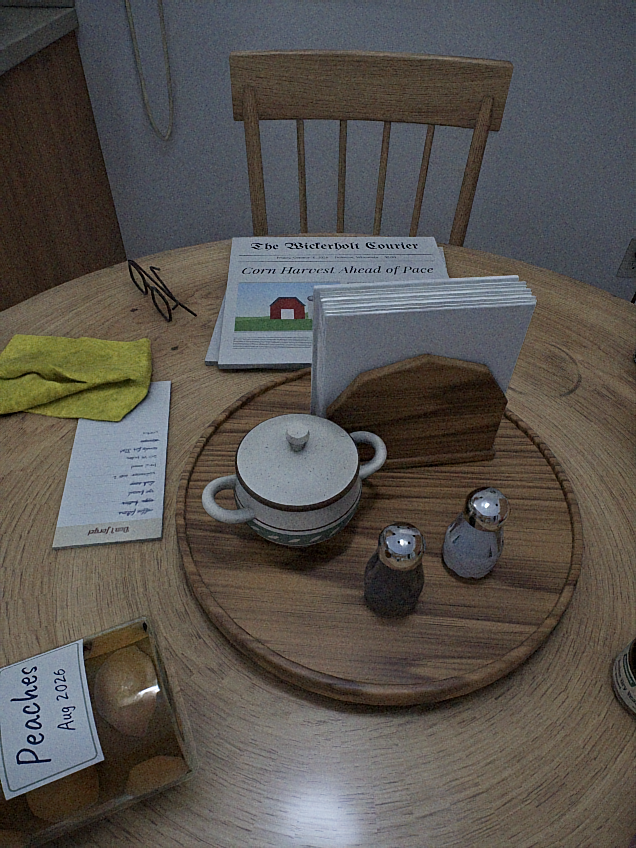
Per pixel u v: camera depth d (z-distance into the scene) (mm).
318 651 401
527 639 403
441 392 455
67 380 612
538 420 601
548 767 377
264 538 430
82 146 1348
